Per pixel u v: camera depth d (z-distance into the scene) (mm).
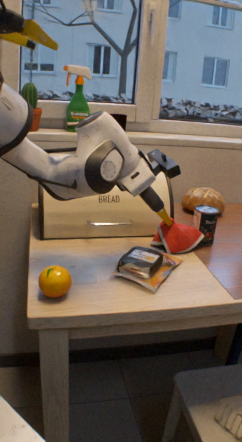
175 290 774
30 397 1335
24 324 1427
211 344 1671
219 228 1136
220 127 1428
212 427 756
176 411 929
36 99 1174
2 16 523
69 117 1212
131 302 720
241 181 1401
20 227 1278
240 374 922
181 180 1345
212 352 1662
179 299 742
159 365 1564
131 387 1431
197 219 978
